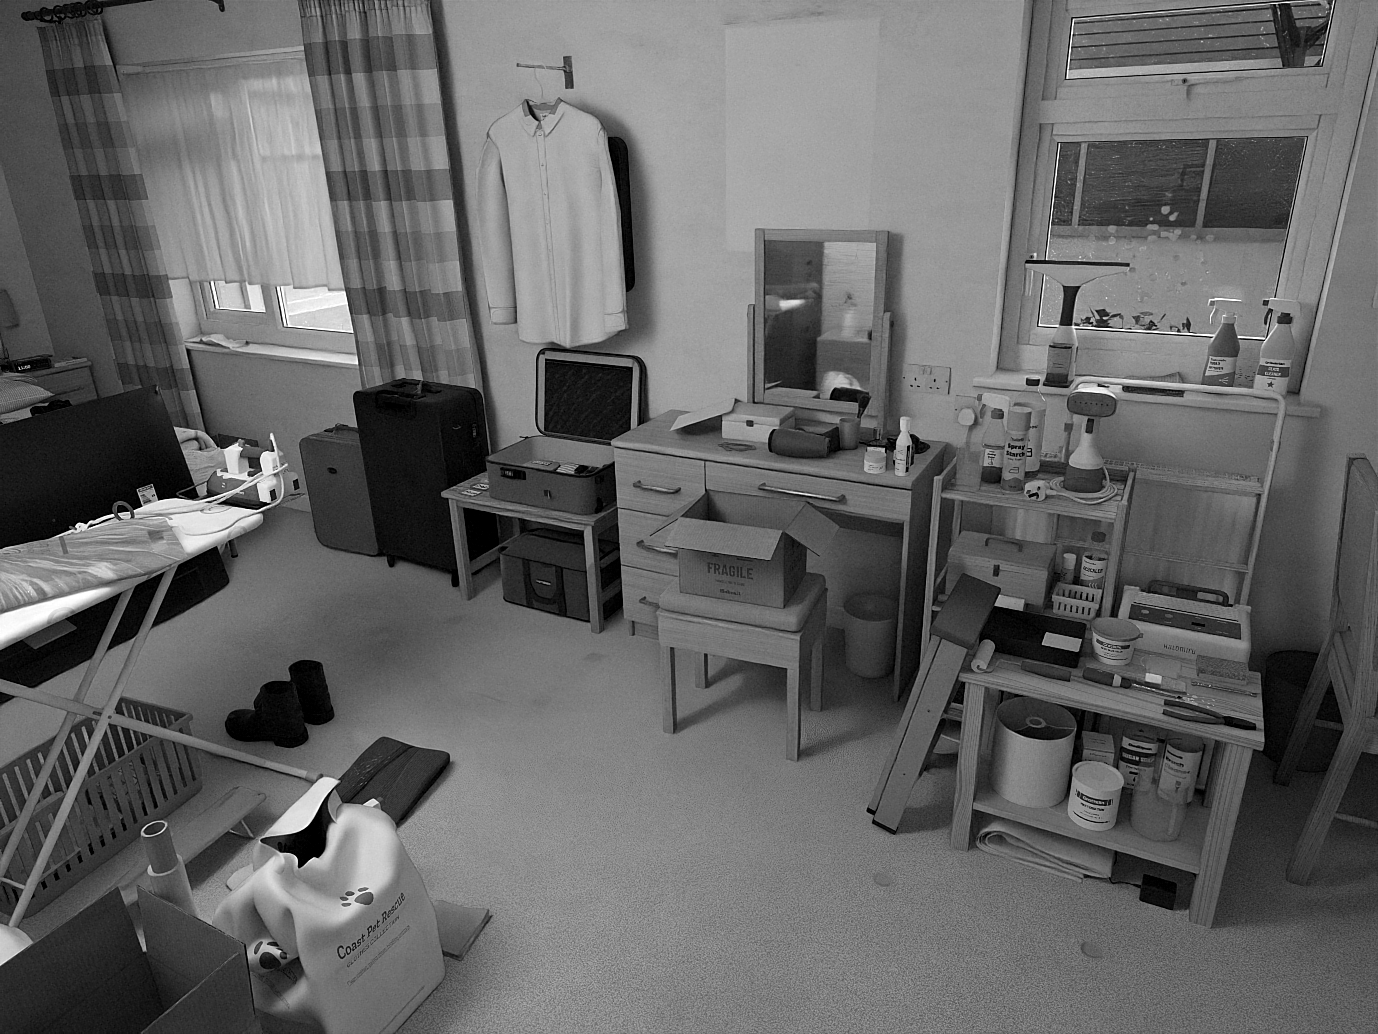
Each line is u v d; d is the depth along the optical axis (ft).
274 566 13.011
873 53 8.667
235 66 12.619
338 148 11.584
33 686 10.232
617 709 9.499
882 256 9.025
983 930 6.745
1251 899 6.944
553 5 10.022
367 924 5.727
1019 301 9.203
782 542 7.978
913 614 9.485
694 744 8.914
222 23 12.346
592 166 9.871
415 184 11.151
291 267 13.232
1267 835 7.561
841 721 9.196
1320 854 7.349
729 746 8.869
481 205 10.464
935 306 9.186
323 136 11.587
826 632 10.849
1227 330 8.201
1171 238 8.504
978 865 7.343
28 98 14.821
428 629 11.187
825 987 6.332
